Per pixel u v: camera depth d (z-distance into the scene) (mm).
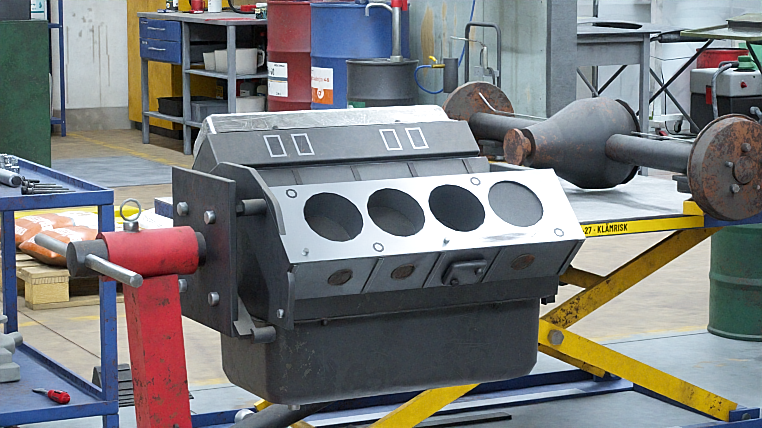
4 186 4826
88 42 14366
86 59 14375
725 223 5327
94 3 14350
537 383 6154
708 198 5007
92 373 6399
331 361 3206
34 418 4556
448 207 3304
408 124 3531
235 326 3105
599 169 5566
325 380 3206
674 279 8123
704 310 7448
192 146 13335
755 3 14483
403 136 3508
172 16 12801
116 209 9636
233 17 12466
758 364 6505
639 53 10564
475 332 3322
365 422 5721
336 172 3419
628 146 5438
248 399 6035
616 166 5577
